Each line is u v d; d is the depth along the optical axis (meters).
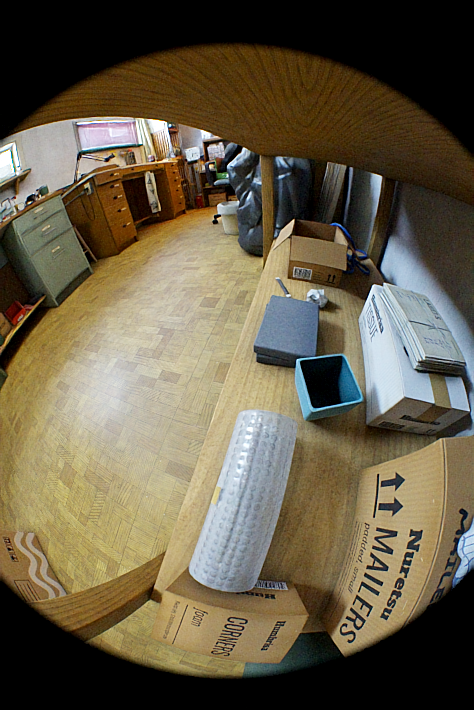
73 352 0.762
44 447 0.472
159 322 0.799
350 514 0.203
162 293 0.942
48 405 0.588
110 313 0.905
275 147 0.312
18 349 0.901
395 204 0.453
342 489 0.232
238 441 0.305
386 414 0.238
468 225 0.124
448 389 0.179
